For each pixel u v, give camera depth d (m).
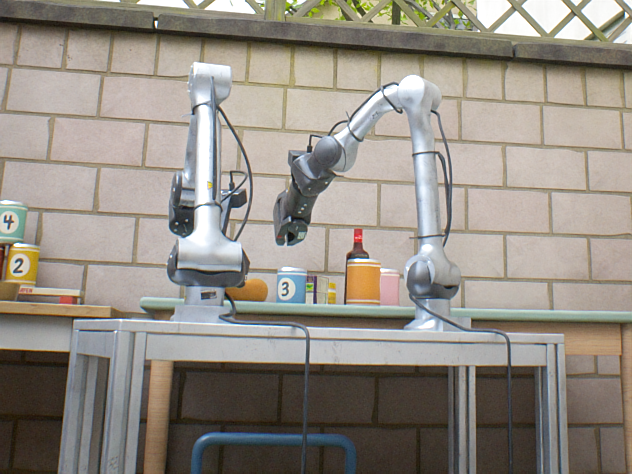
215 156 1.600
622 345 2.004
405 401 2.404
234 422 2.318
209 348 1.362
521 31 5.798
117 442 1.262
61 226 2.399
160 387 1.806
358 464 2.333
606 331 2.005
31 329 1.834
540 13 5.493
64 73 2.533
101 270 2.381
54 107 2.498
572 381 2.495
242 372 2.362
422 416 2.399
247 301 2.051
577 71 2.802
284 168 2.553
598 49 2.795
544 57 2.755
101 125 2.504
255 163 2.544
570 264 2.603
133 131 2.514
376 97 1.919
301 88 2.639
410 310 1.913
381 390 2.403
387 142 2.628
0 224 2.241
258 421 2.327
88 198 2.435
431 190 1.790
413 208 2.579
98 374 2.220
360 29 2.683
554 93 2.766
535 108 2.740
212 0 2.802
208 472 2.266
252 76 2.623
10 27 2.547
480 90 2.728
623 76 2.826
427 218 1.769
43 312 1.815
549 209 2.648
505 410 2.440
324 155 1.921
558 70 2.793
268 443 1.806
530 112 2.733
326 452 2.329
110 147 2.489
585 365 2.516
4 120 2.463
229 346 1.376
